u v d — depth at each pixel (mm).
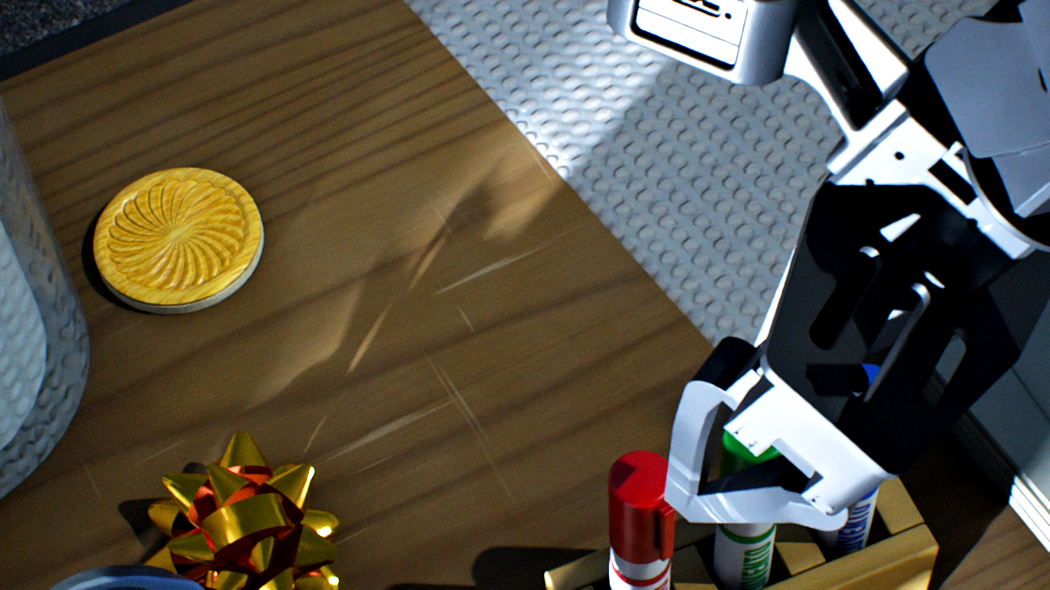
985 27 467
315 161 951
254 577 823
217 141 960
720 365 519
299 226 931
